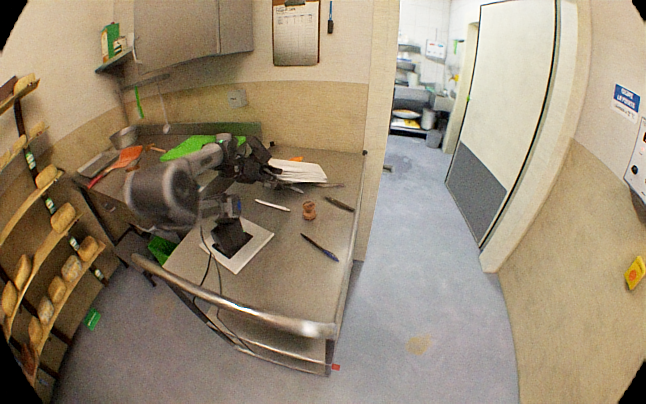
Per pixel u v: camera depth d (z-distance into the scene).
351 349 1.041
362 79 0.892
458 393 0.734
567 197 0.760
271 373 0.900
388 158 2.946
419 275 1.454
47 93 0.433
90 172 0.855
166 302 1.147
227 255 0.535
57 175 0.595
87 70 0.730
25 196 0.373
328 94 0.963
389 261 1.568
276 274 0.516
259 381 0.852
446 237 1.755
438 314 1.188
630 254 0.230
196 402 0.661
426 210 2.057
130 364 0.690
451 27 2.664
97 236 1.077
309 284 0.497
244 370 0.892
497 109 1.392
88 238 0.904
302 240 0.612
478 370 0.820
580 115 0.617
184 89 1.064
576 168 0.689
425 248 1.663
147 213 0.243
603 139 0.457
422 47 3.129
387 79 0.863
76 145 0.821
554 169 0.842
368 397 0.801
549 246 0.864
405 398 0.774
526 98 1.025
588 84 0.493
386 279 1.439
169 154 0.944
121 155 0.961
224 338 0.783
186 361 0.854
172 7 0.546
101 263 1.094
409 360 0.961
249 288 0.476
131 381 0.596
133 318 0.967
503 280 1.280
